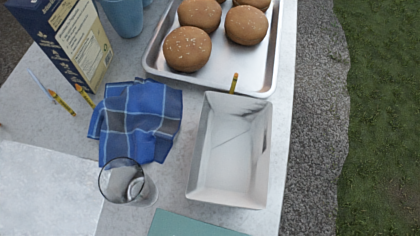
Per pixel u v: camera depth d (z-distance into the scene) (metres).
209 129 0.381
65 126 0.410
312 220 1.197
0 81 1.439
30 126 0.405
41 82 0.447
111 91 0.446
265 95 0.435
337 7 1.958
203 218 0.361
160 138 0.409
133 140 0.404
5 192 0.353
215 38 0.517
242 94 0.437
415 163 1.374
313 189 1.270
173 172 0.390
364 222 1.204
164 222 0.301
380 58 1.745
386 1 2.086
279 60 0.505
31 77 0.450
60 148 0.392
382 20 1.954
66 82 0.450
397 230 1.192
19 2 0.257
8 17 1.689
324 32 1.809
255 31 0.478
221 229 0.302
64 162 0.382
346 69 1.659
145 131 0.413
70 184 0.367
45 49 0.325
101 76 0.449
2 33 1.616
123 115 0.411
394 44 1.830
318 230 1.175
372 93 1.584
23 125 0.405
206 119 0.372
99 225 0.345
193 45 0.442
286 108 0.455
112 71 0.467
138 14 0.455
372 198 1.264
